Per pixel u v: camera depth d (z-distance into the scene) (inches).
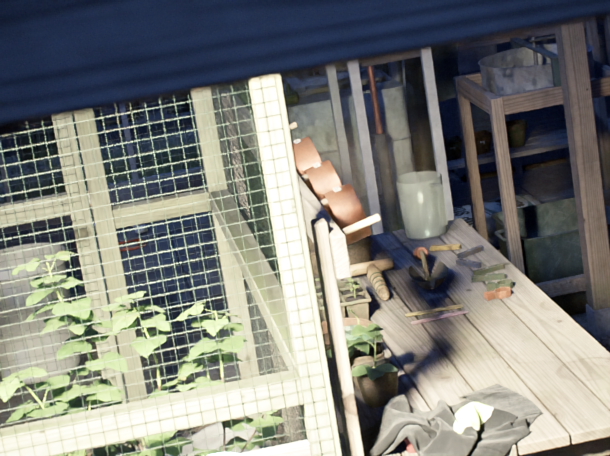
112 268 159.58
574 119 214.19
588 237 218.00
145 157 329.62
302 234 104.54
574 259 228.61
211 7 22.81
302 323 105.81
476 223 242.39
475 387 121.85
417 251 150.75
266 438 107.01
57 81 22.71
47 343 236.77
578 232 227.65
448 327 135.43
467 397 119.23
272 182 103.51
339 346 108.61
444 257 154.30
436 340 133.03
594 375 120.48
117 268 159.66
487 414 114.15
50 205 157.87
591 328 222.62
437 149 218.18
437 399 120.75
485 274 147.43
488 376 123.56
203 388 107.40
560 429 112.11
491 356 127.49
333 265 107.40
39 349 236.53
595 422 112.32
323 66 23.26
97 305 160.68
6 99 22.66
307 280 105.10
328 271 107.39
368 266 151.16
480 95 225.27
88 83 22.78
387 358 122.98
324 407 107.27
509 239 224.05
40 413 110.73
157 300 268.49
